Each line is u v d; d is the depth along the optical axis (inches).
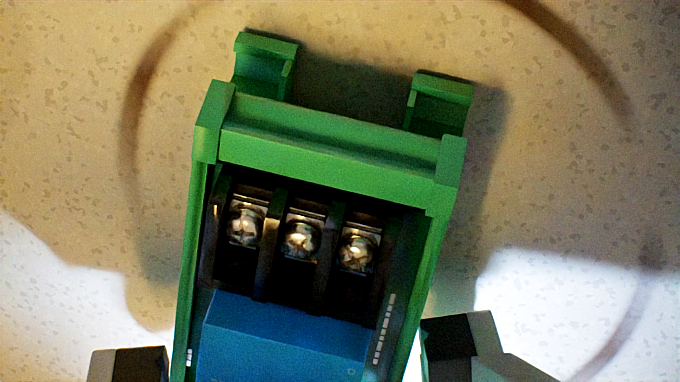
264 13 8.72
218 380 8.18
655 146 8.72
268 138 7.82
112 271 10.36
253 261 8.13
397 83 8.83
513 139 8.91
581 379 10.04
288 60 8.60
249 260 8.13
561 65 8.51
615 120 8.66
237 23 8.81
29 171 9.93
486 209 9.29
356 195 8.03
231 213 7.96
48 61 9.29
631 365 9.89
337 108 9.04
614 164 8.86
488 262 9.57
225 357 8.04
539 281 9.58
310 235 7.88
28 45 9.24
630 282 9.42
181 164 9.59
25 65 9.33
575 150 8.86
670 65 8.34
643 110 8.58
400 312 8.61
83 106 9.46
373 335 8.78
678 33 8.20
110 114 9.46
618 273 9.40
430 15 8.49
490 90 8.72
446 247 9.56
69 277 10.49
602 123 8.70
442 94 8.53
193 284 8.63
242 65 8.88
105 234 10.14
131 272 10.32
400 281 8.44
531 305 9.72
